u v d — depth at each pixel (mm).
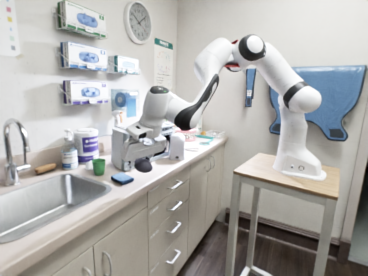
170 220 1209
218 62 835
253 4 1679
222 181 2057
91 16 1119
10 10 881
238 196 1005
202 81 827
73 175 985
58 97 1106
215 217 1992
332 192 792
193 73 2024
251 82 1684
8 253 515
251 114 1825
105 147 1402
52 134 1101
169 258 1252
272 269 1564
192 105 764
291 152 956
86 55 1115
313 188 823
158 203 1074
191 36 1974
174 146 1238
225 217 2080
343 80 1392
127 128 751
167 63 1958
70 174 995
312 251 1730
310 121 1514
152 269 1094
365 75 1333
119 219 832
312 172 920
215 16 1838
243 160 1924
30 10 947
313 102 836
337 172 998
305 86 864
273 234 1876
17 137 960
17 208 828
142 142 789
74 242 661
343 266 1603
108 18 1325
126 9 1417
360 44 1407
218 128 1991
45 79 1039
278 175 948
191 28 1961
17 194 826
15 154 961
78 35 1163
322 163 1624
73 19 1035
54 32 1049
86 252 706
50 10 1021
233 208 1024
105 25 1204
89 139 1126
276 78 906
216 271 1538
